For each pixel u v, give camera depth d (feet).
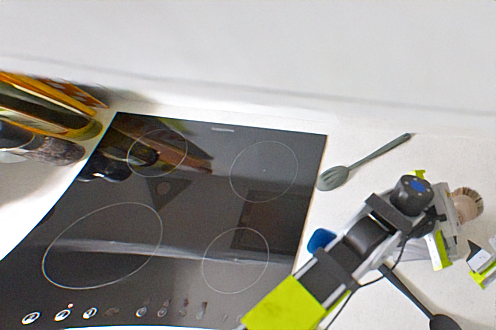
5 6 0.689
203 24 0.624
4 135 3.019
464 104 0.750
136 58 0.751
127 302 2.945
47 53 0.793
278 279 2.983
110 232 3.142
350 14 0.557
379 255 1.675
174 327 2.885
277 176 3.306
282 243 3.088
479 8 0.517
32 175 3.345
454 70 0.650
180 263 3.039
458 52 0.606
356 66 0.676
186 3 0.585
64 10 0.662
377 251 1.677
